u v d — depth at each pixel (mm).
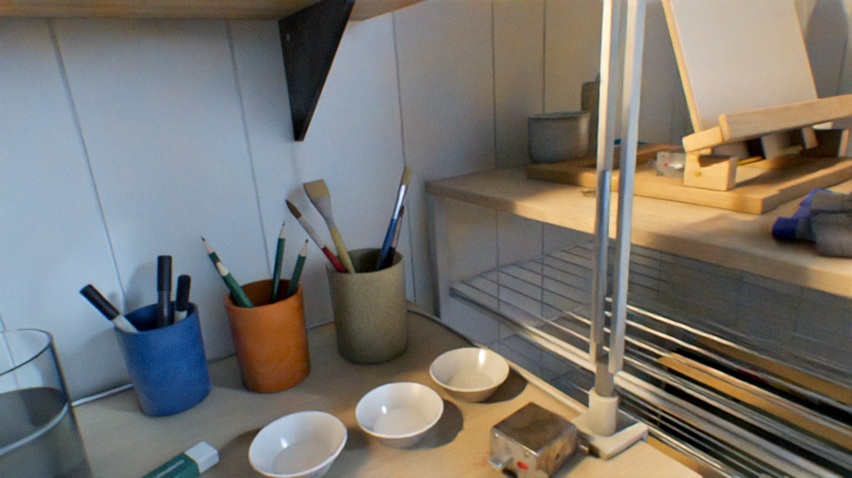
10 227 461
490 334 836
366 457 404
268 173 578
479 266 788
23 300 479
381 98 634
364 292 512
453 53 676
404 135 663
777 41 542
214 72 524
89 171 486
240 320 473
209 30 513
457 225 746
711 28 480
